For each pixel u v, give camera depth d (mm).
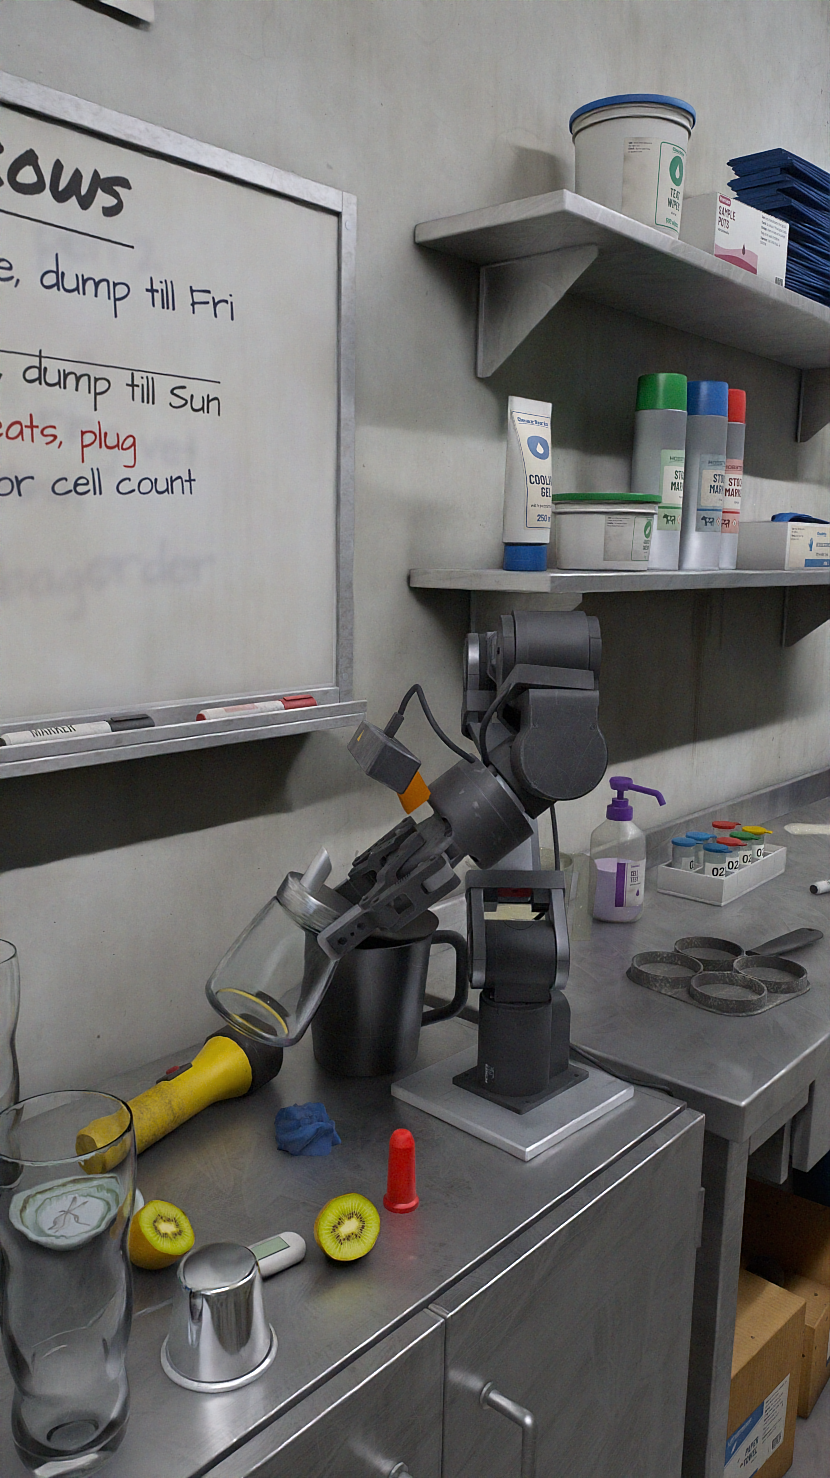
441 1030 1126
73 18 863
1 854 908
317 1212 815
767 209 1521
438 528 1264
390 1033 1015
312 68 1044
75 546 905
